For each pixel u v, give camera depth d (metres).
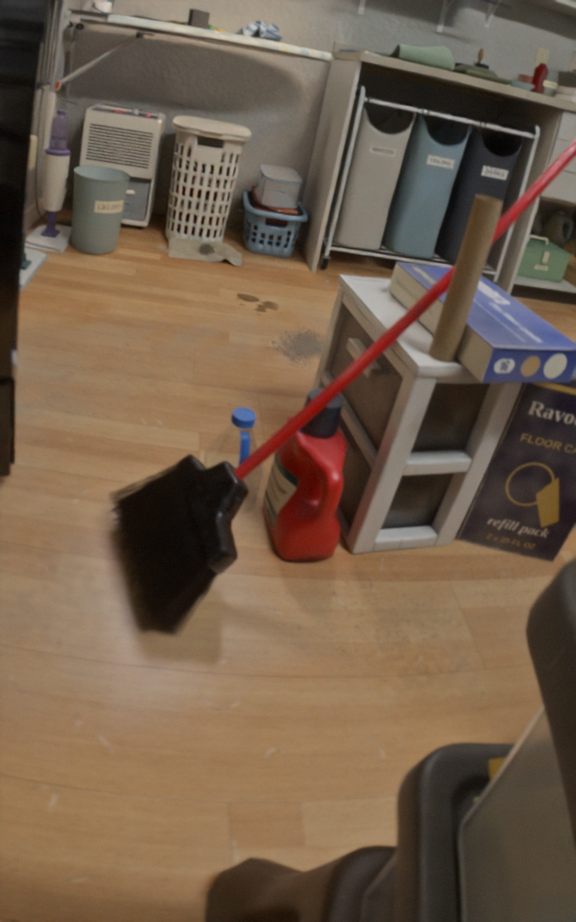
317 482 0.960
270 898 0.324
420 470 0.934
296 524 0.924
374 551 0.982
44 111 2.292
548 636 0.175
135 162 2.457
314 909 0.256
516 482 0.974
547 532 0.975
